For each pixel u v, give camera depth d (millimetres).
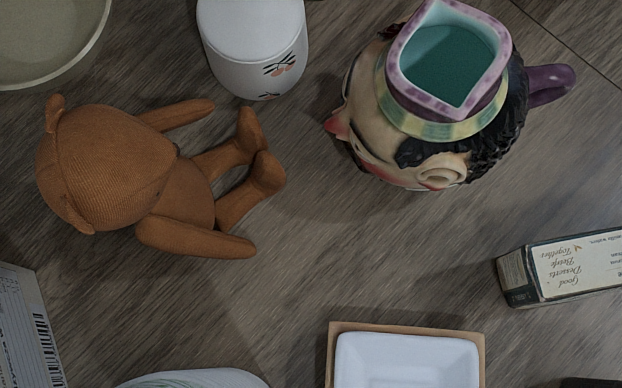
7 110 605
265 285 578
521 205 586
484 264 579
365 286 577
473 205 587
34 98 606
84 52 551
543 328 570
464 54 545
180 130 600
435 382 541
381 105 473
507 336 569
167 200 499
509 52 436
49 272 582
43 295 579
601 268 490
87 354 571
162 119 533
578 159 592
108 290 579
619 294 574
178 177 513
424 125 458
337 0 618
